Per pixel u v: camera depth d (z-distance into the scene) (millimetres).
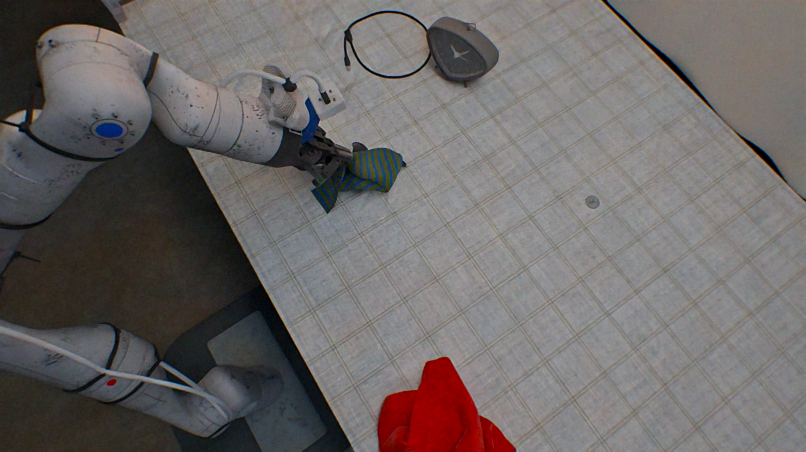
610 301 636
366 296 628
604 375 601
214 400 599
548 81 763
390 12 801
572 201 687
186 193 1480
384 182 652
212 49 766
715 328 627
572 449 569
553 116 739
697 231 676
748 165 718
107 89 310
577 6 822
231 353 1021
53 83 305
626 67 777
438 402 561
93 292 1361
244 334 1037
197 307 1354
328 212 660
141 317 1340
